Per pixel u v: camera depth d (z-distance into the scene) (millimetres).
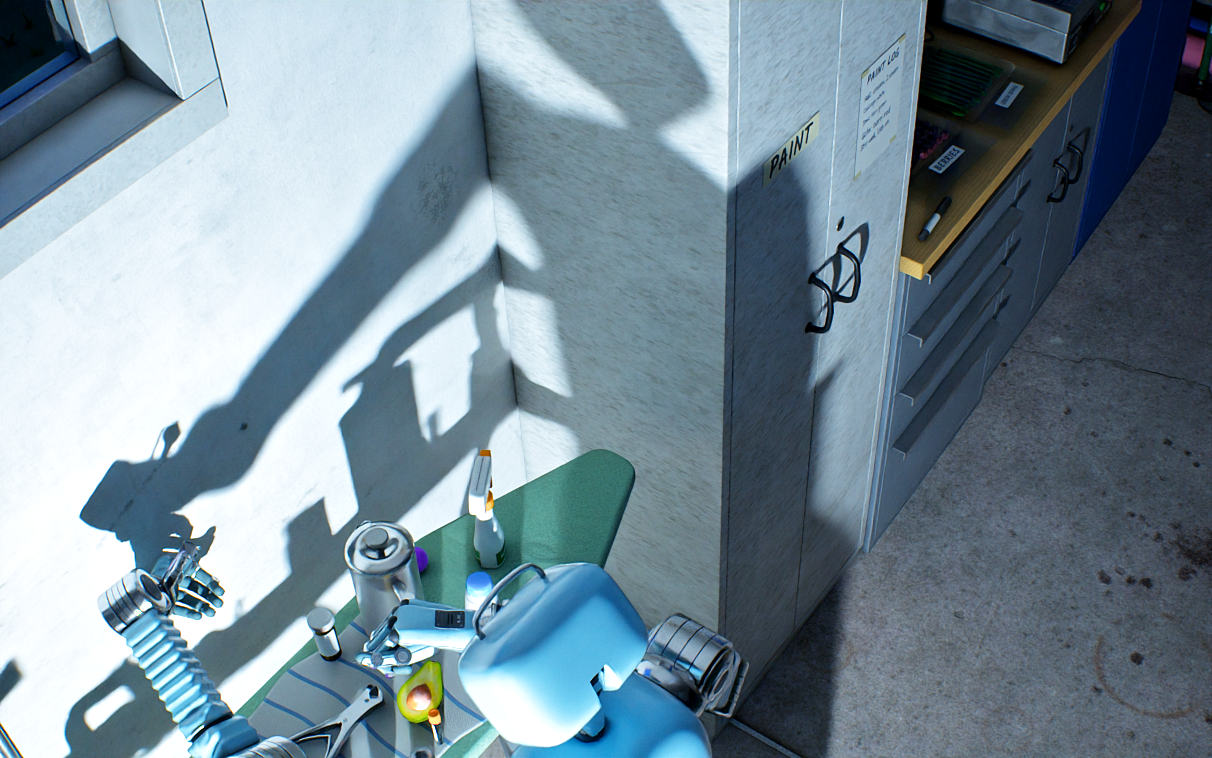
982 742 3004
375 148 2082
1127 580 3276
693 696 1721
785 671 3166
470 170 2295
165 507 2013
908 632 3218
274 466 2185
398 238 2213
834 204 2365
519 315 2523
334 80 1951
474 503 2176
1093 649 3149
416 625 1939
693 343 2270
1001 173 2931
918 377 3089
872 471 3167
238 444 2094
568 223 2284
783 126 2086
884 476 3227
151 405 1909
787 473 2703
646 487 2600
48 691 1950
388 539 2087
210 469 2063
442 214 2281
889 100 2383
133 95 1743
